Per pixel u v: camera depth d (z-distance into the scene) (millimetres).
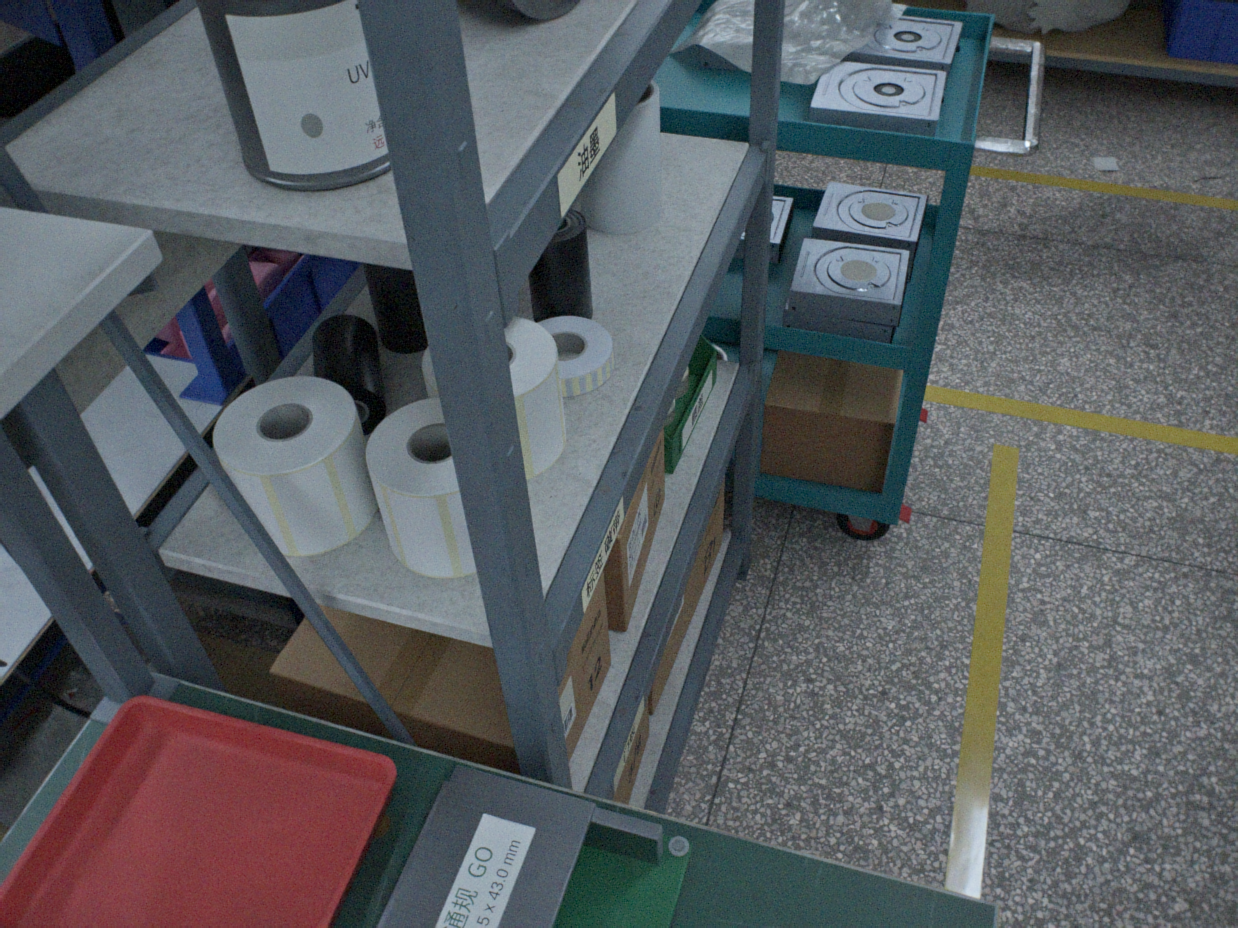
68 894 801
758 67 1292
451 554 860
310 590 881
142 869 814
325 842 825
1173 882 1531
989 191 2835
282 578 822
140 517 1105
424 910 732
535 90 706
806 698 1776
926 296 1532
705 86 1578
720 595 1786
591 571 894
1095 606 1881
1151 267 2574
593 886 789
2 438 722
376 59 465
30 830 844
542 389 904
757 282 1509
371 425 997
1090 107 3138
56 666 1289
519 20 786
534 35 766
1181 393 2257
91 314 469
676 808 1649
